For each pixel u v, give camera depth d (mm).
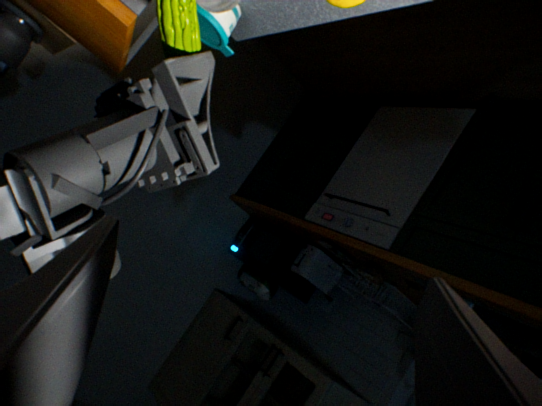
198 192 2957
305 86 3169
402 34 2120
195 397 2681
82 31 1345
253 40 2931
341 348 2604
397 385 2275
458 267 1698
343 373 2505
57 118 2451
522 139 1838
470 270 1660
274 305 3164
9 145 2361
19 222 323
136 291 2873
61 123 2465
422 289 1981
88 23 1239
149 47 2623
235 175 3072
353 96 2893
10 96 2312
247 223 3096
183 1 402
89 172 360
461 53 2001
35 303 72
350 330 2633
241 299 3296
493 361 85
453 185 1936
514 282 1540
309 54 2767
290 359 2370
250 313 3085
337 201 2355
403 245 1922
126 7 1069
